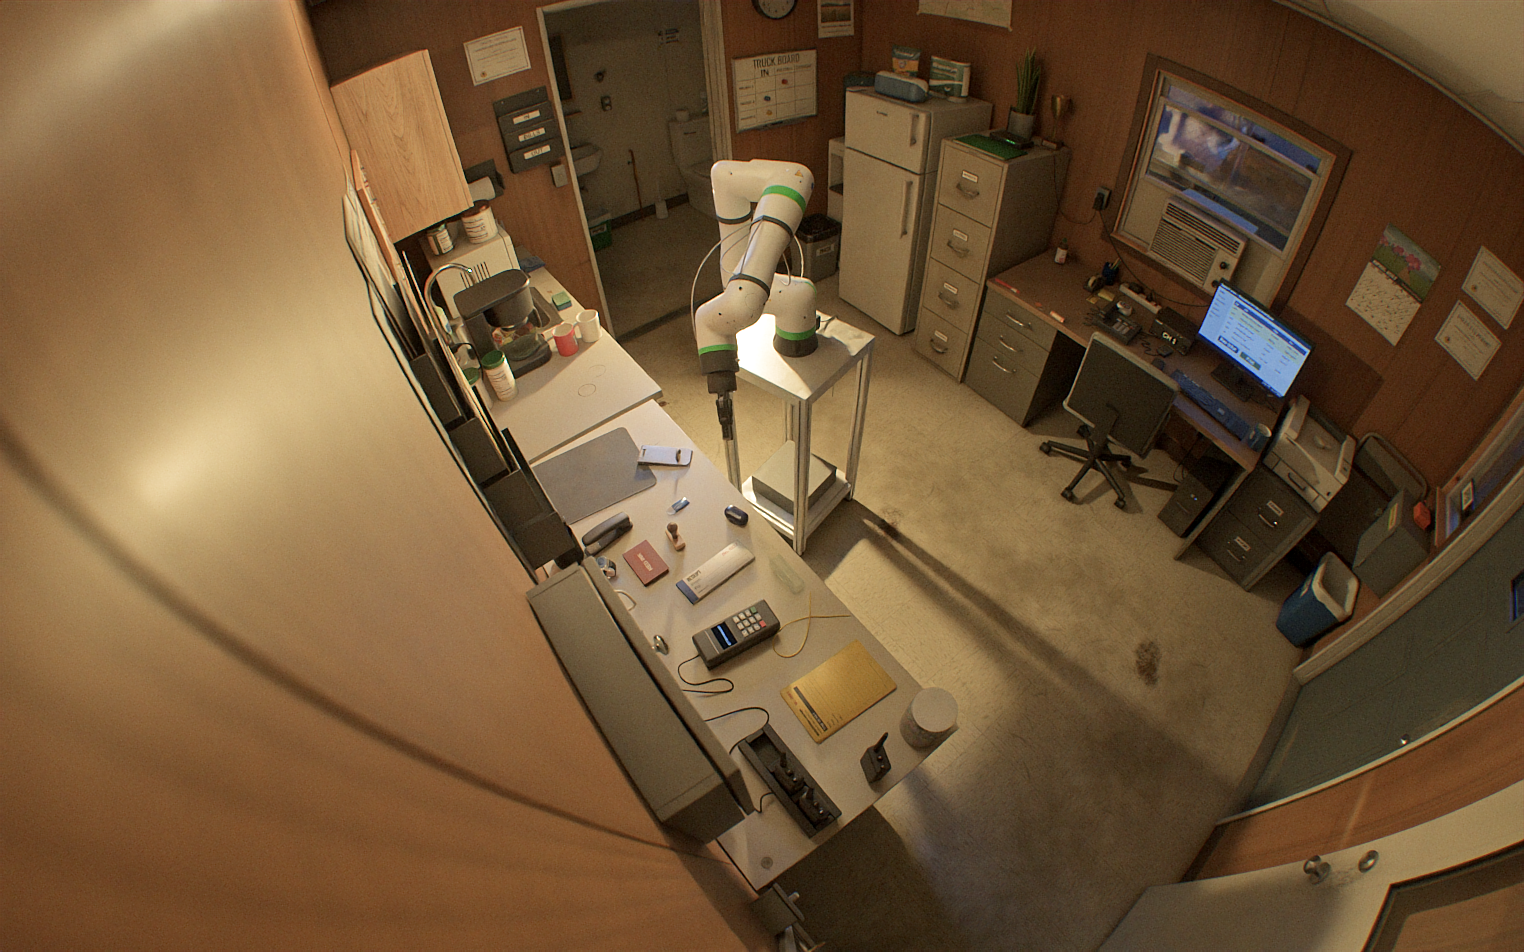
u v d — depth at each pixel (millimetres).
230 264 132
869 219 3011
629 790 436
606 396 1849
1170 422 2622
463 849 108
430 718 144
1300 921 616
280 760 65
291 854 53
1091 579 2293
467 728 171
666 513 1525
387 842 80
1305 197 1440
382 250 1034
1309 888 675
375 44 1582
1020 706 1979
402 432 366
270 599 90
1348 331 1504
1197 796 1610
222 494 88
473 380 1735
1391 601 1272
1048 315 2321
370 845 74
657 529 1494
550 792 216
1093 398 2160
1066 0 1800
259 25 262
